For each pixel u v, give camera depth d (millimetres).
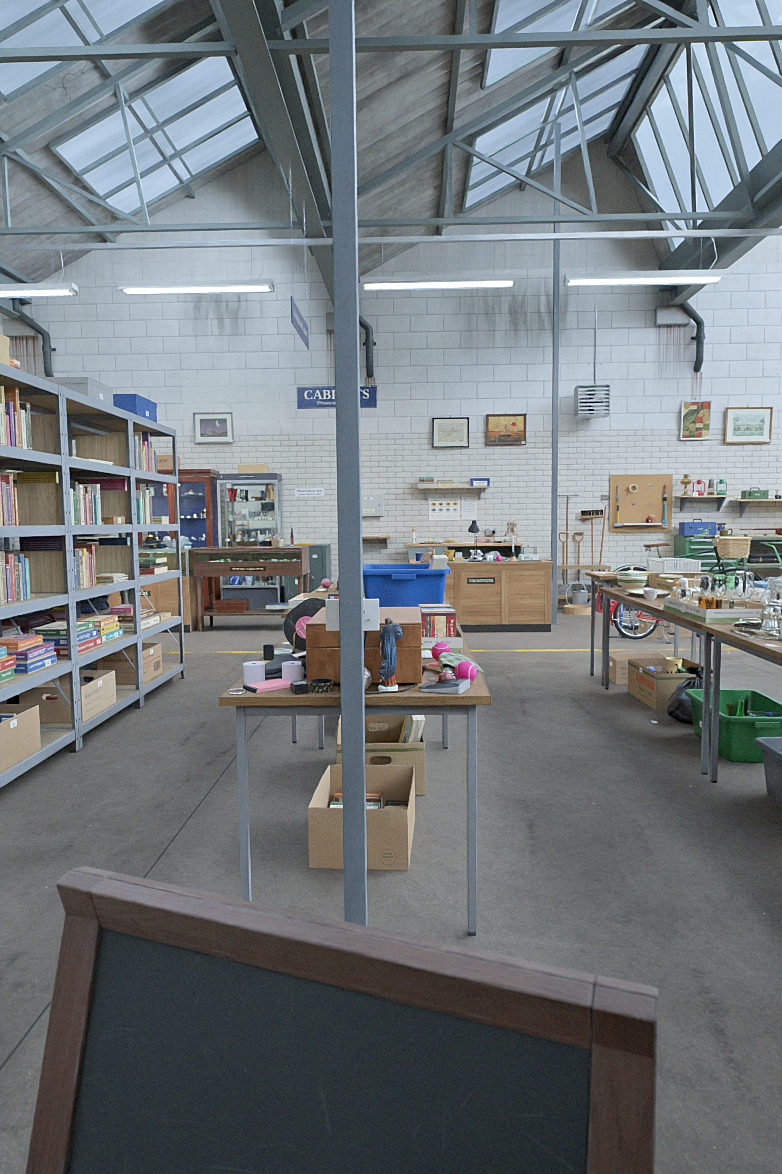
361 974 537
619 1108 468
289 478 9992
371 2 4922
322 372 9855
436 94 6377
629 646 6837
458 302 9729
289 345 9837
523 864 2535
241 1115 563
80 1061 618
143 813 3018
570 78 6942
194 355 9883
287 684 2127
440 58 5920
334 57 1795
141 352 9899
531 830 2812
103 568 4738
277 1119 552
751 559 9443
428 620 2664
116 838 2781
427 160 7522
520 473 9901
